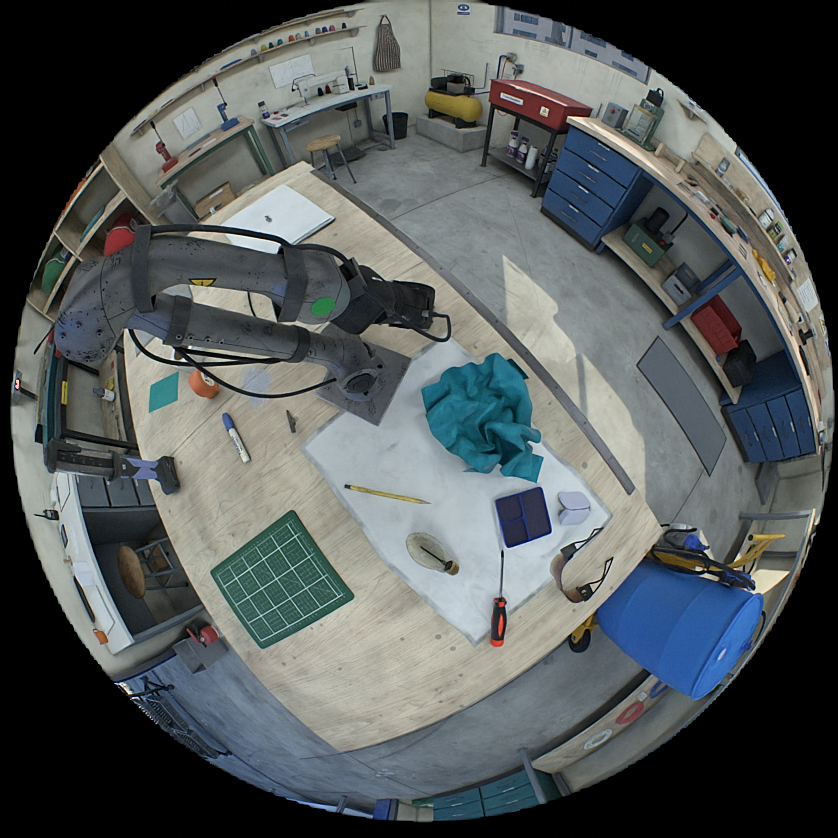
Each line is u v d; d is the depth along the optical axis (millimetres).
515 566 438
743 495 1210
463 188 1911
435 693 372
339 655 397
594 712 901
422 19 779
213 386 515
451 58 1331
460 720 974
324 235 641
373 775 785
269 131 1505
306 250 225
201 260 144
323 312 250
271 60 782
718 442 1326
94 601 446
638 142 909
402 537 456
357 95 1364
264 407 522
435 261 602
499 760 827
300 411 519
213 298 605
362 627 414
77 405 1097
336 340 369
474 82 1514
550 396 516
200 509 469
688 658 394
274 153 1791
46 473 577
